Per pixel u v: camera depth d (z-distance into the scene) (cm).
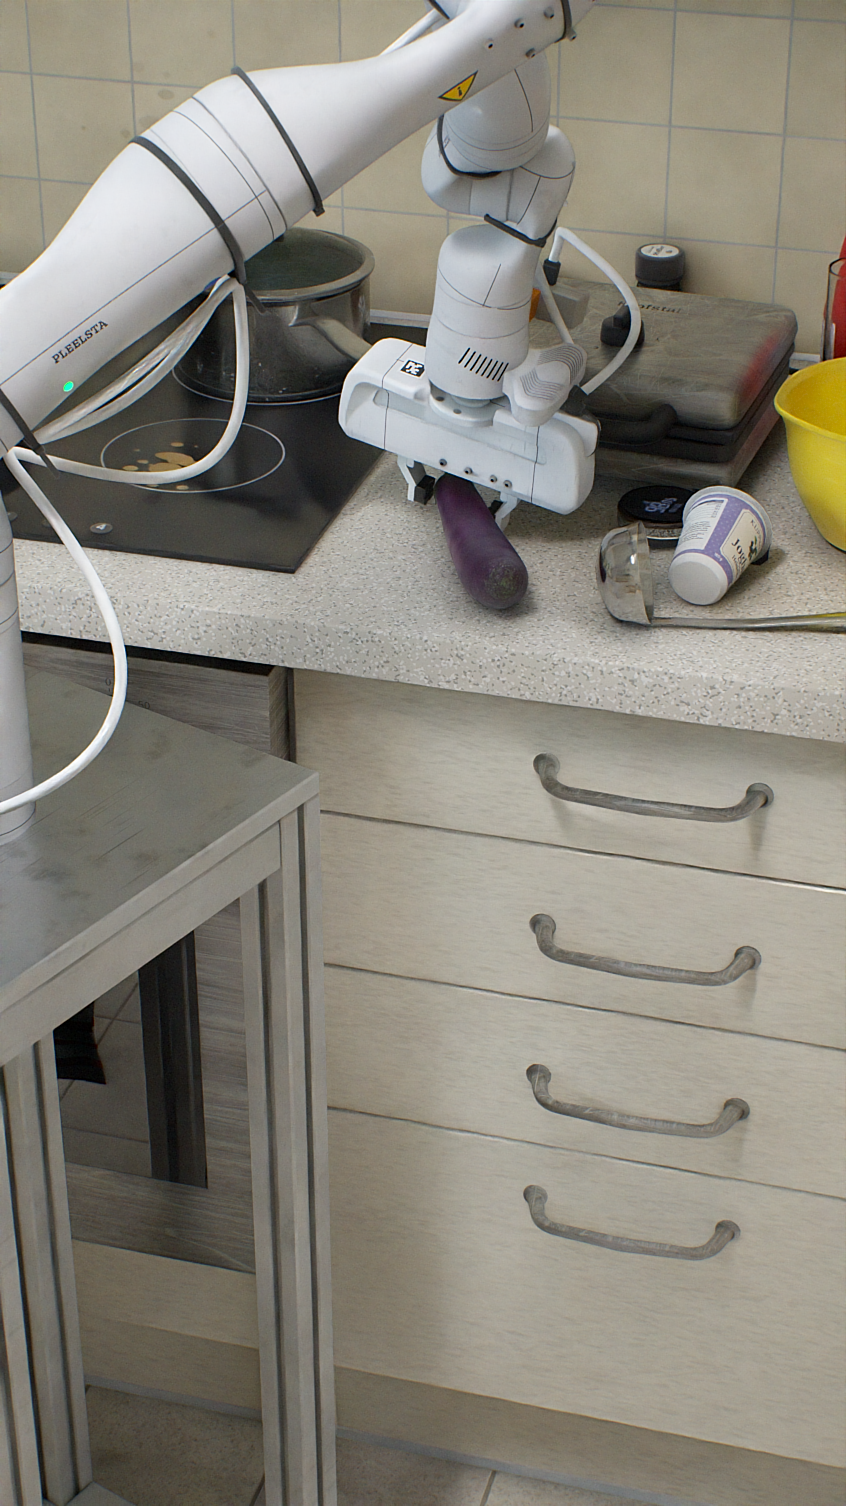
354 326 225.2
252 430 219.2
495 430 194.3
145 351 234.7
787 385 199.6
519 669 187.1
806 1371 216.8
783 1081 203.1
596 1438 236.1
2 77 243.1
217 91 147.4
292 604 192.6
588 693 186.5
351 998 211.0
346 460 213.8
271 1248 187.3
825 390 203.5
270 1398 194.8
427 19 156.4
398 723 197.0
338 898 206.5
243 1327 232.5
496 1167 215.4
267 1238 186.9
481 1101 212.5
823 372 202.9
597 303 219.1
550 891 200.6
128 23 237.1
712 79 224.7
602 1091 208.5
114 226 145.6
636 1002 203.4
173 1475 240.8
